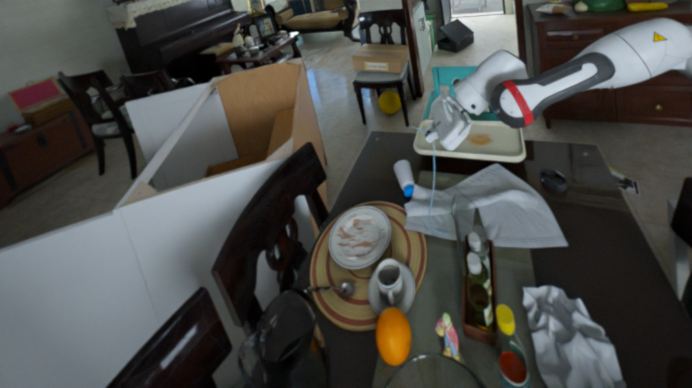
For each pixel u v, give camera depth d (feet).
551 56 7.110
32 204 8.615
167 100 6.771
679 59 2.127
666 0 6.687
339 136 8.864
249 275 2.816
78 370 3.880
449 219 3.155
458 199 3.305
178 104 6.850
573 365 2.053
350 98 10.844
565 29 6.873
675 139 6.836
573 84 2.149
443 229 3.067
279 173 3.475
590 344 2.129
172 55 12.242
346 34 16.478
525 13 8.462
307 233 4.130
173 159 7.038
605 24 6.603
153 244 3.752
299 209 4.047
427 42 12.006
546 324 2.265
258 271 4.083
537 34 7.173
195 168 7.170
